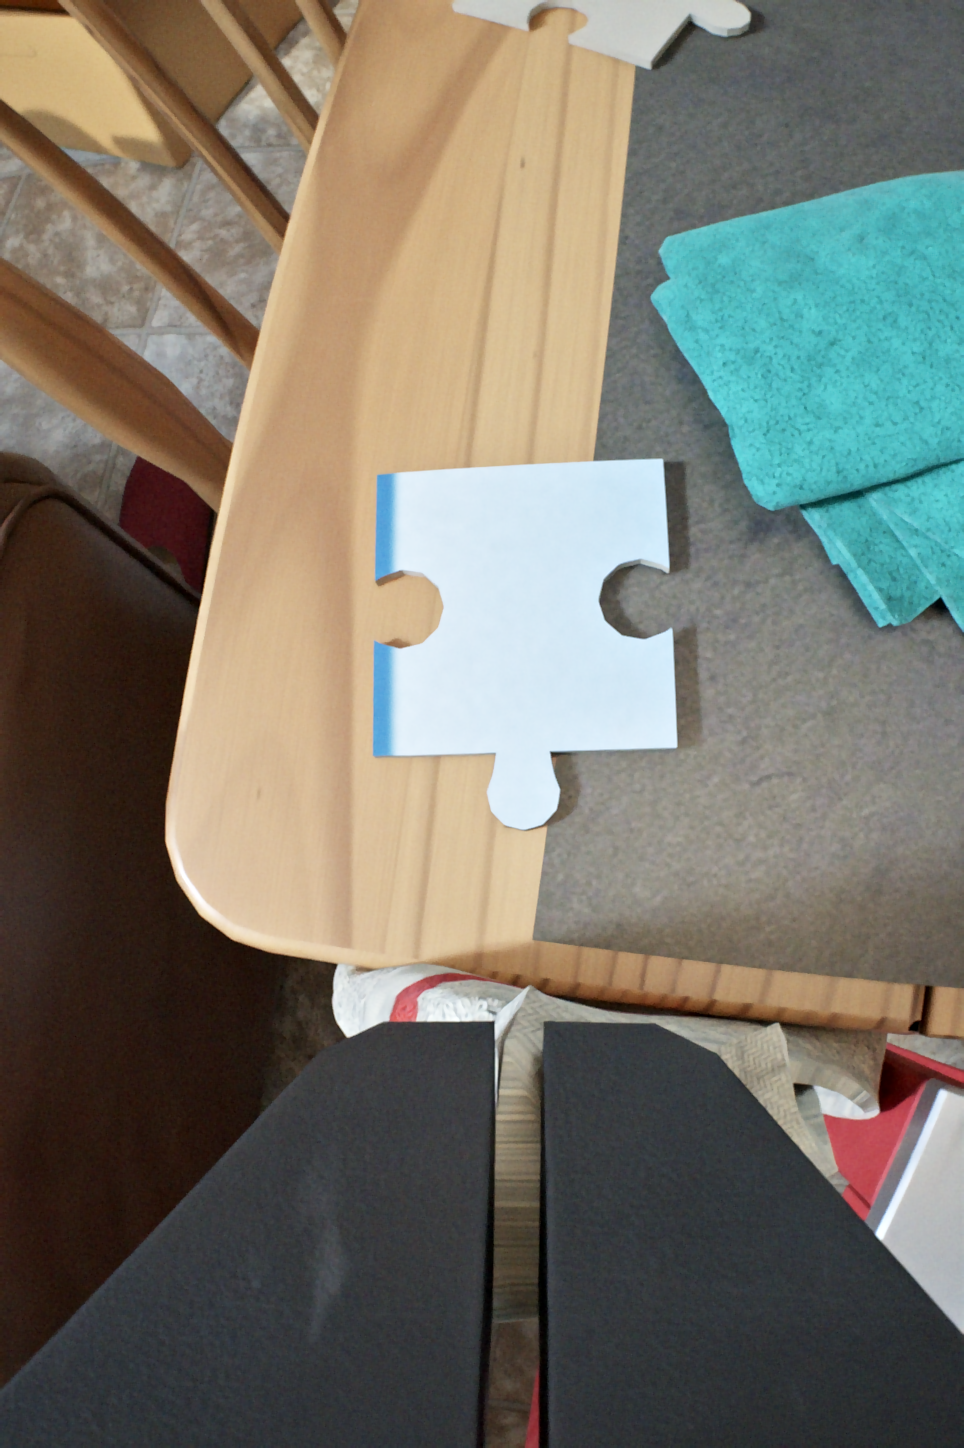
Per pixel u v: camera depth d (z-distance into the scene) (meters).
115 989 0.585
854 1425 0.056
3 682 0.463
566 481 0.258
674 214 0.270
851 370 0.230
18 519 0.470
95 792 0.530
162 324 1.122
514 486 0.259
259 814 0.260
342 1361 0.063
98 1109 0.578
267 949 0.258
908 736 0.246
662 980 0.246
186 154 1.146
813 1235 0.073
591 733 0.249
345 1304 0.067
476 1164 0.081
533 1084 0.098
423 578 0.264
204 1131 0.762
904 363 0.227
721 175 0.271
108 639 0.538
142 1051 0.649
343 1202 0.077
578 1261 0.071
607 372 0.265
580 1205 0.077
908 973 0.239
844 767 0.247
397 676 0.256
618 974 0.247
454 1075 0.092
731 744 0.250
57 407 1.121
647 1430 0.057
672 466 0.260
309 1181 0.079
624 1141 0.084
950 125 0.268
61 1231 0.530
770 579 0.254
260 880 0.258
